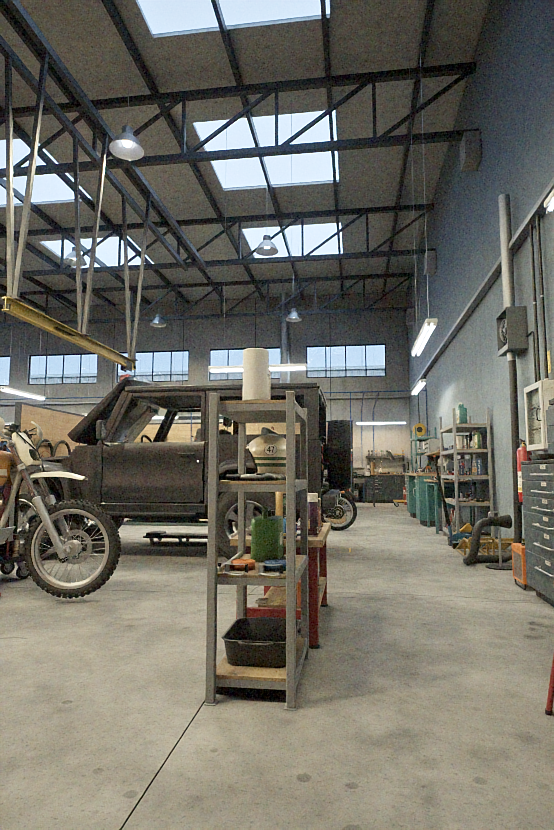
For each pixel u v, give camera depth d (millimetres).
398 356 17229
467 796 1518
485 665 2550
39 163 10333
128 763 1692
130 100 8181
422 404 13866
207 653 2142
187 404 7078
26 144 9392
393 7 6805
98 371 18579
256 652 2252
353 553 6093
